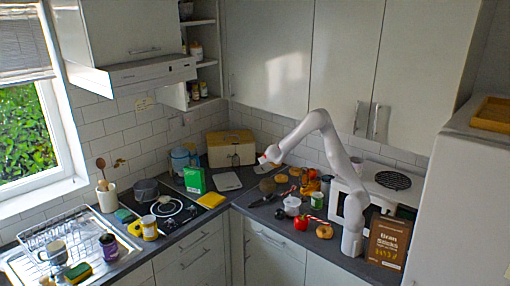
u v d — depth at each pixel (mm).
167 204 2049
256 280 2228
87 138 1930
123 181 2181
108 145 2036
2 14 1536
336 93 1682
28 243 1766
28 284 1539
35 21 1638
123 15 1566
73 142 1959
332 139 1593
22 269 1619
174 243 1805
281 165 2485
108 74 1474
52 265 1593
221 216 2110
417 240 1300
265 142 2581
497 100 1344
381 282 1523
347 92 1642
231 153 2421
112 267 1609
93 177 2021
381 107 1555
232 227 2182
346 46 1571
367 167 1918
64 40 1638
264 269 2131
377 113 1535
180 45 1839
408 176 1829
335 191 1805
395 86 1483
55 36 1685
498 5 1438
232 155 2429
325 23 1602
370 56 1513
